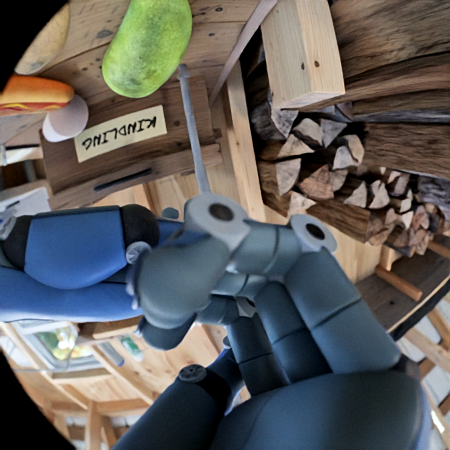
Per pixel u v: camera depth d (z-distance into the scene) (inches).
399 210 24.41
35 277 2.29
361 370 2.18
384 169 22.27
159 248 2.09
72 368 26.74
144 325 3.11
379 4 3.82
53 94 4.18
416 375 2.02
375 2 3.85
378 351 2.24
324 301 2.85
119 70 4.39
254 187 19.58
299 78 6.44
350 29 5.48
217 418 2.79
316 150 21.33
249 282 4.04
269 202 21.10
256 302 4.29
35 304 2.19
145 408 35.45
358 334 2.44
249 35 8.15
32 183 13.92
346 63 6.97
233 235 2.67
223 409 3.29
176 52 4.75
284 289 4.11
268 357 4.07
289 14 5.28
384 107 11.61
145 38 3.54
